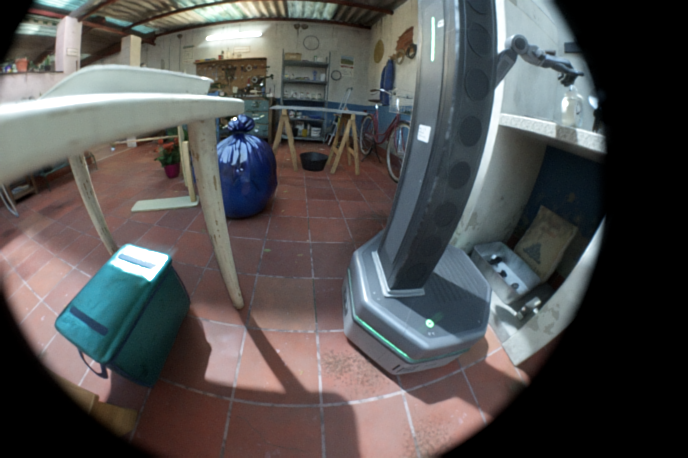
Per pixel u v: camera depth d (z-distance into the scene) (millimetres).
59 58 1150
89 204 430
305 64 3236
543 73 364
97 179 1522
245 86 3588
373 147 2422
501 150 529
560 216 370
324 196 1517
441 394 243
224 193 1028
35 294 288
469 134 252
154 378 262
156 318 349
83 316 206
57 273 444
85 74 103
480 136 248
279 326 537
